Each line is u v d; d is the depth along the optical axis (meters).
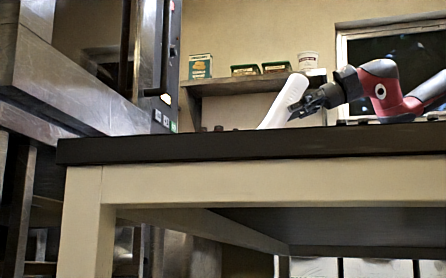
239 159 0.592
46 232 1.738
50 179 1.302
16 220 0.915
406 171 0.549
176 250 2.225
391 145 0.549
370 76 1.539
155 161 0.612
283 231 1.603
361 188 0.556
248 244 1.479
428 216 1.097
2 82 0.844
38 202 1.041
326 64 3.595
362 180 0.557
